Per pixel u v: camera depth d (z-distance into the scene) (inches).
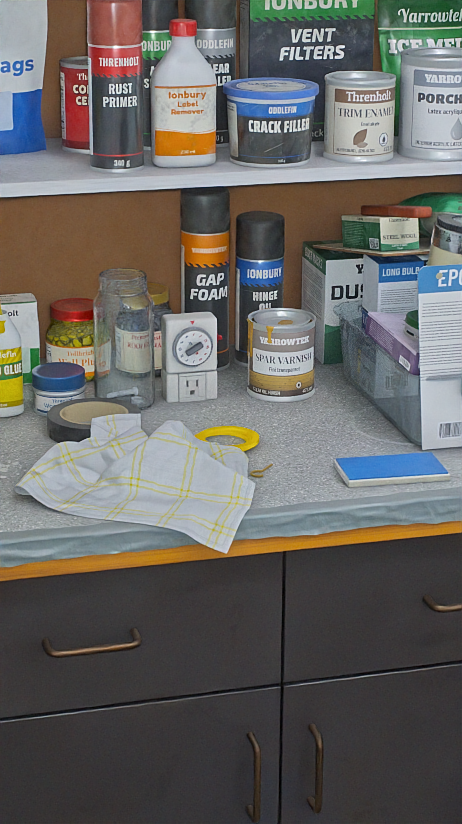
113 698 73.96
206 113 80.24
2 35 82.15
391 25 87.09
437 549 75.71
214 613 73.87
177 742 75.51
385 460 76.56
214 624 74.05
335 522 72.61
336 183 92.65
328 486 74.68
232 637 74.49
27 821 74.85
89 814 75.55
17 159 82.55
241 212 91.80
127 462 73.51
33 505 72.49
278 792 77.76
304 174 80.92
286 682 76.30
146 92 83.99
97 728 74.24
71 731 73.96
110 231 90.27
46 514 71.58
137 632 72.75
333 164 81.83
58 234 89.60
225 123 85.49
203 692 75.04
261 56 85.07
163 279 91.90
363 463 76.19
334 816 78.98
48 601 71.65
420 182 93.90
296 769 77.59
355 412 83.75
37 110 84.15
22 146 83.89
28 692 72.80
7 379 82.10
